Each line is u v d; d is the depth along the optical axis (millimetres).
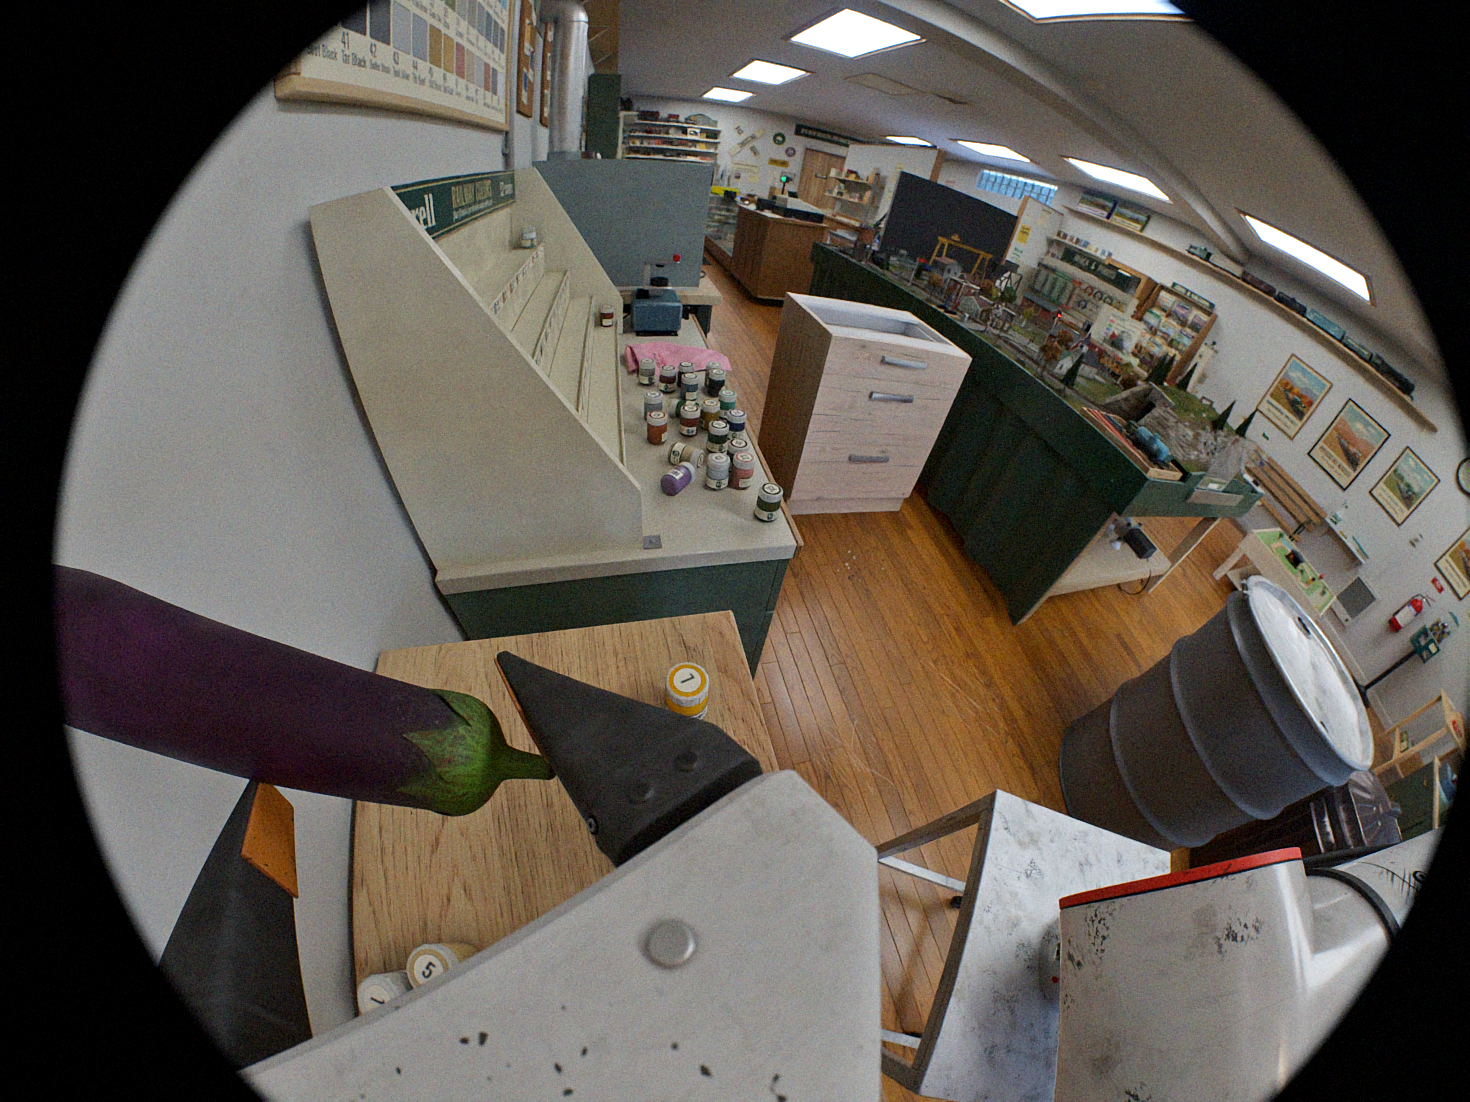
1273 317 2541
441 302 285
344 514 315
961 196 2746
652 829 65
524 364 358
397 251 236
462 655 362
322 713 74
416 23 183
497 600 563
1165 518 2900
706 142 5860
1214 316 3135
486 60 392
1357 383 1907
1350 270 1216
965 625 1724
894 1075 356
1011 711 1494
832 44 2111
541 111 886
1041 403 1400
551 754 81
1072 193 4296
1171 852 1173
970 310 1975
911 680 1515
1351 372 1934
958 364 1500
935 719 1429
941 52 1781
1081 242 4374
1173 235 3258
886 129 5172
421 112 284
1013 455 1633
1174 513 1297
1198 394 3677
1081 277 3250
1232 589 2491
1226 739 765
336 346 275
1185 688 922
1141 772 1008
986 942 424
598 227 1003
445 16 223
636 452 726
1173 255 3370
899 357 1431
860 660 1534
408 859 246
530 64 629
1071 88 1484
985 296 2649
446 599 562
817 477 1796
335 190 208
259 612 198
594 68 2235
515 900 251
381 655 341
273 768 66
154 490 108
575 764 76
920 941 971
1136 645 1848
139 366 84
